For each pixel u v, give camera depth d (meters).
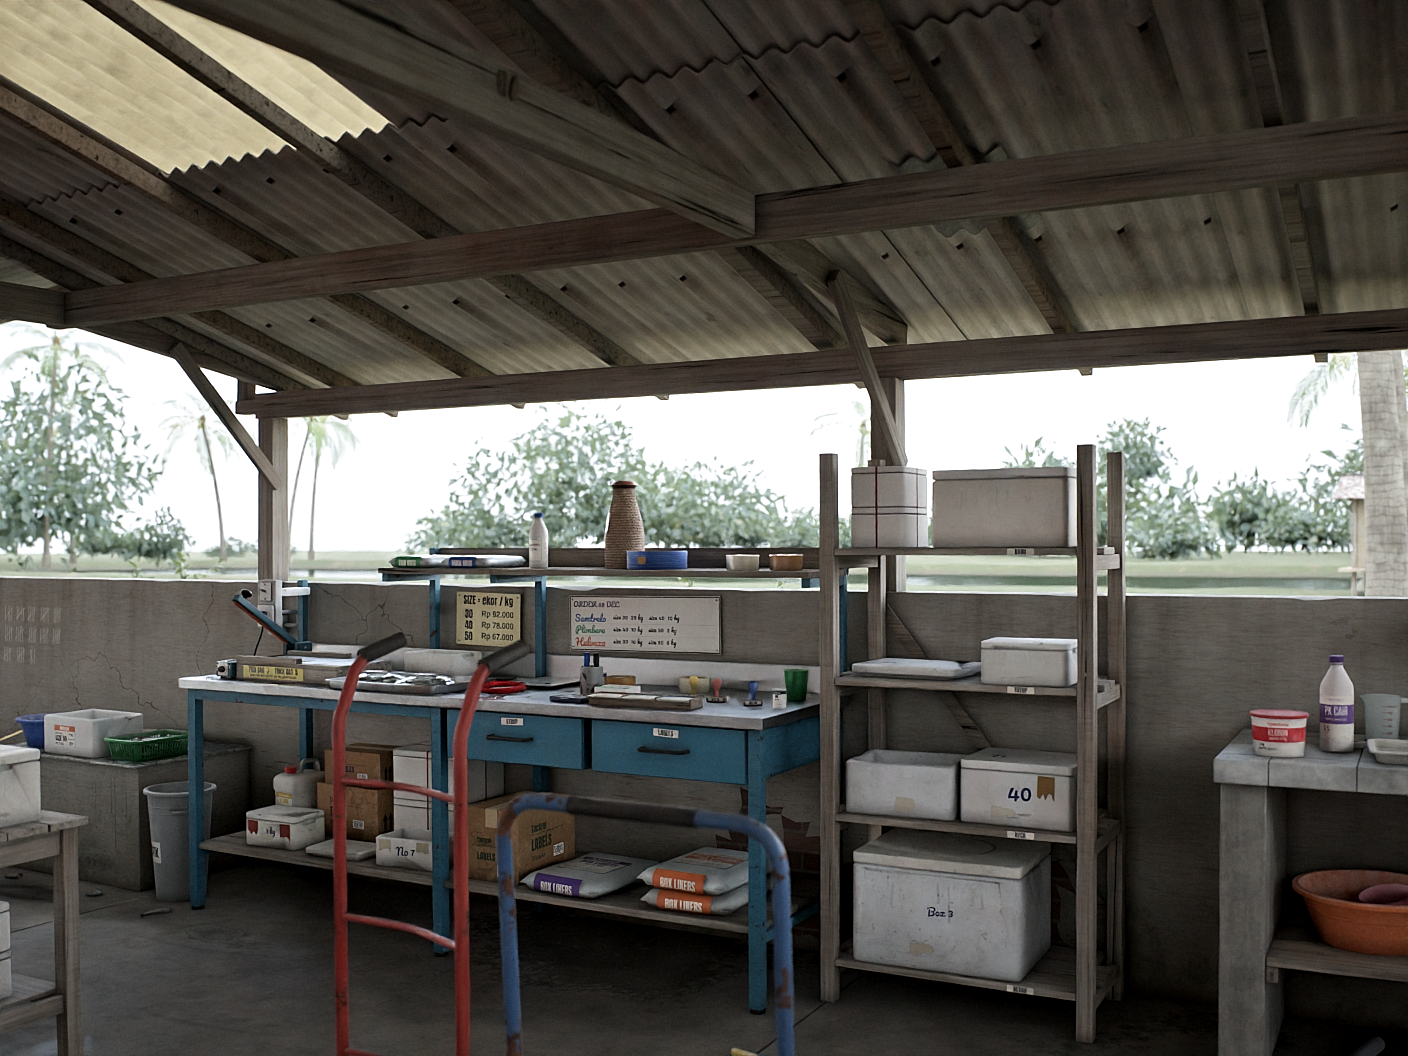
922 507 4.150
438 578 5.231
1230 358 3.961
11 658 6.562
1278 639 3.848
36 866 5.569
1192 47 2.870
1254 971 3.349
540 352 5.221
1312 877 3.605
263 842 4.956
